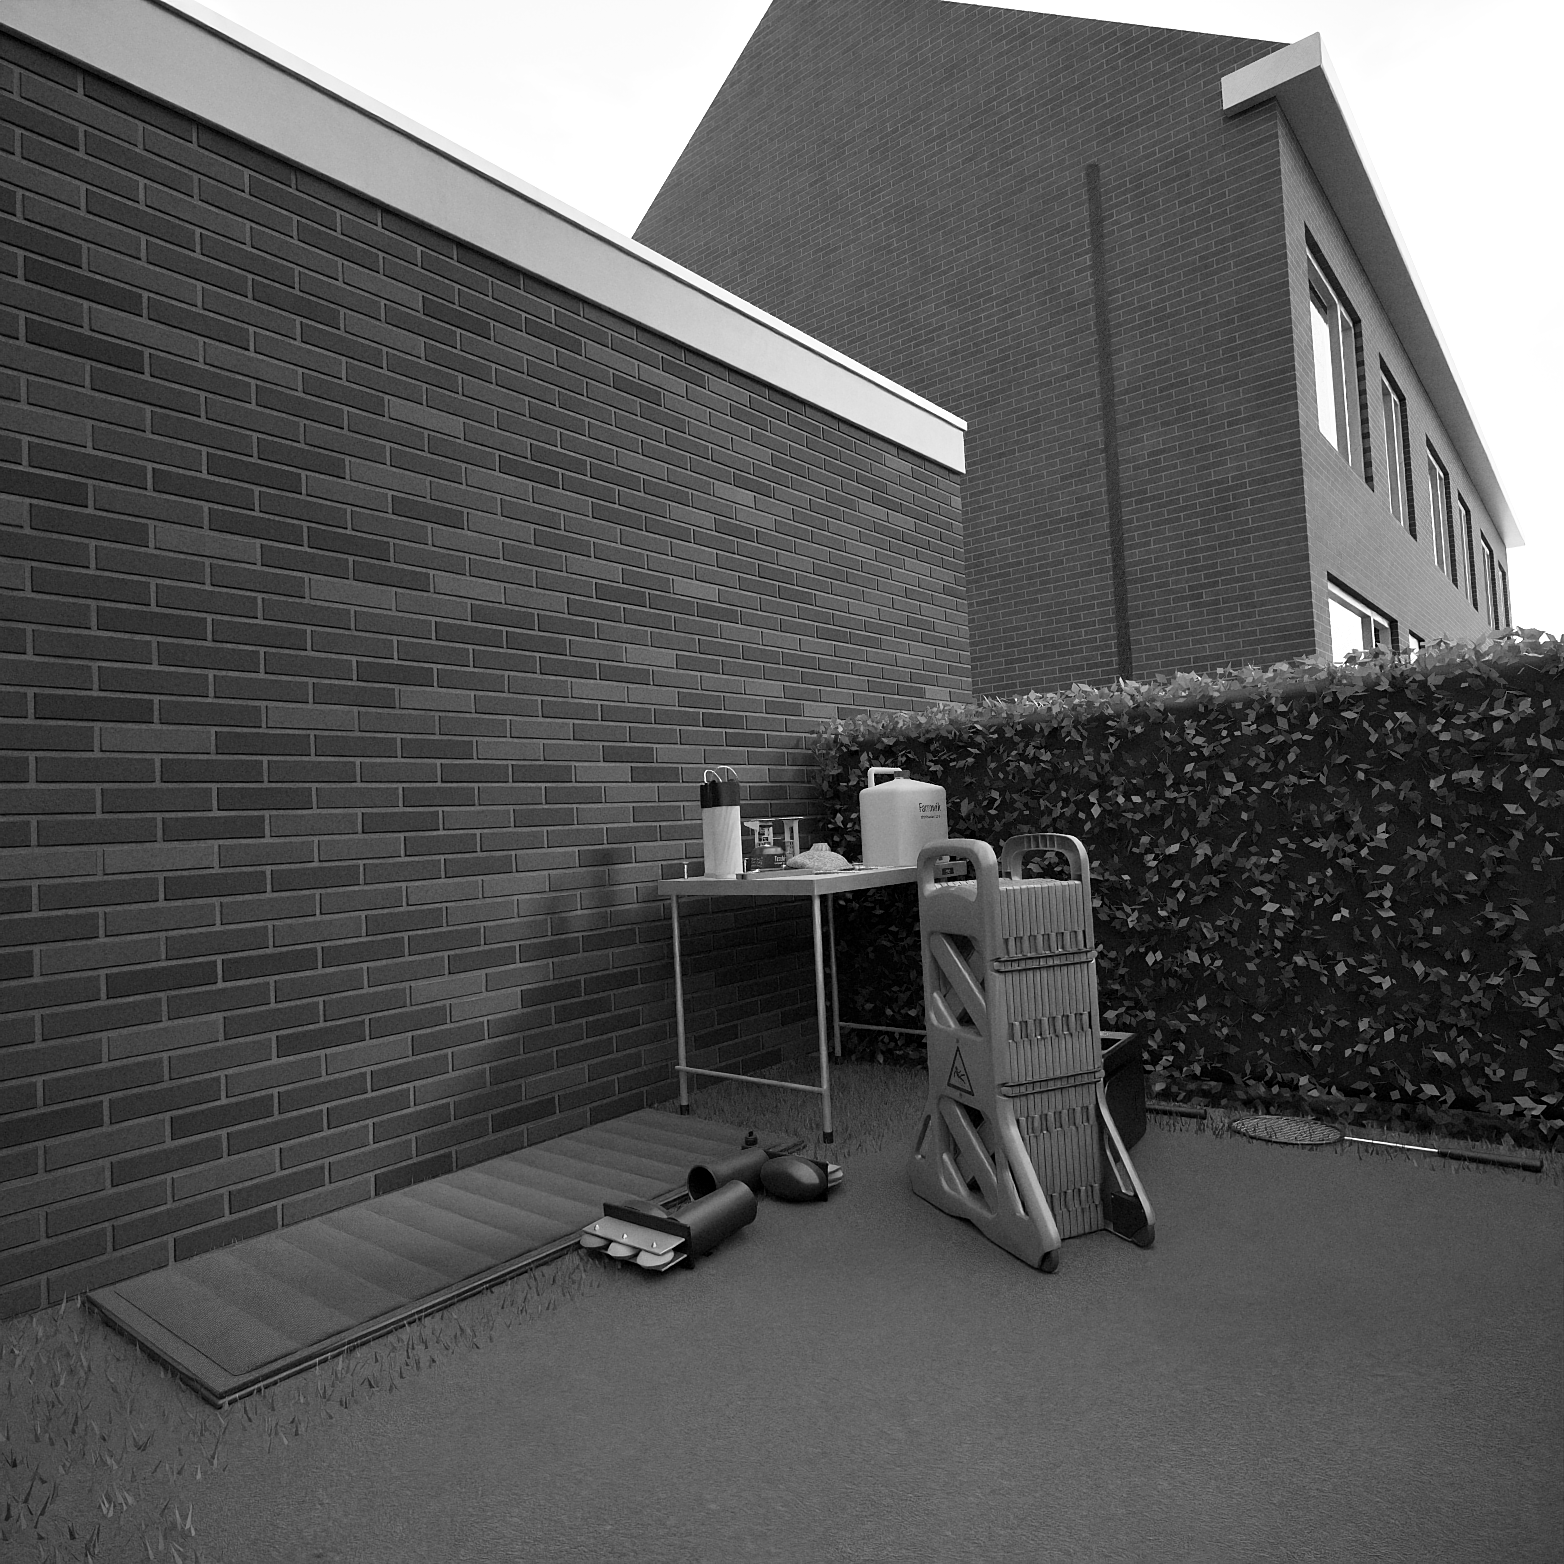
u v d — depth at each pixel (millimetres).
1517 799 2491
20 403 2011
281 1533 1267
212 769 2235
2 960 1927
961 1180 2156
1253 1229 2018
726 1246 2068
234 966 2244
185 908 2176
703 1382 1563
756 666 3673
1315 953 2740
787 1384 1545
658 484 3352
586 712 3055
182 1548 1249
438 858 2650
